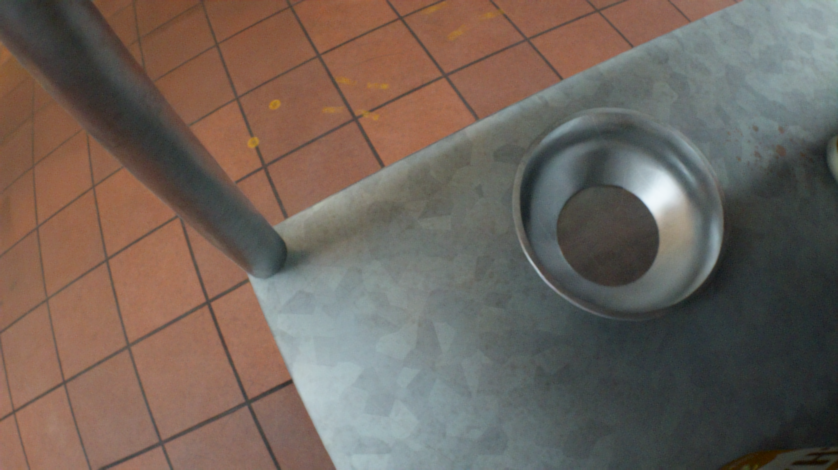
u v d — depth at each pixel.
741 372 0.334
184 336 0.662
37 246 0.743
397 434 0.344
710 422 0.323
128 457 0.597
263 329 0.659
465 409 0.347
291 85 0.810
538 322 0.367
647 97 0.433
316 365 0.368
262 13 0.888
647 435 0.326
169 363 0.648
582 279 0.374
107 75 0.180
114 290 0.698
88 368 0.652
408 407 0.351
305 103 0.792
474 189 0.411
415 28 0.834
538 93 0.442
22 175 0.812
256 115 0.793
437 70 0.794
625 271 0.374
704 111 0.423
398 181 0.419
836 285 0.348
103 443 0.605
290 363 0.370
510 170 0.415
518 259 0.386
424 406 0.351
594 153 0.395
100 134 0.201
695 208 0.362
